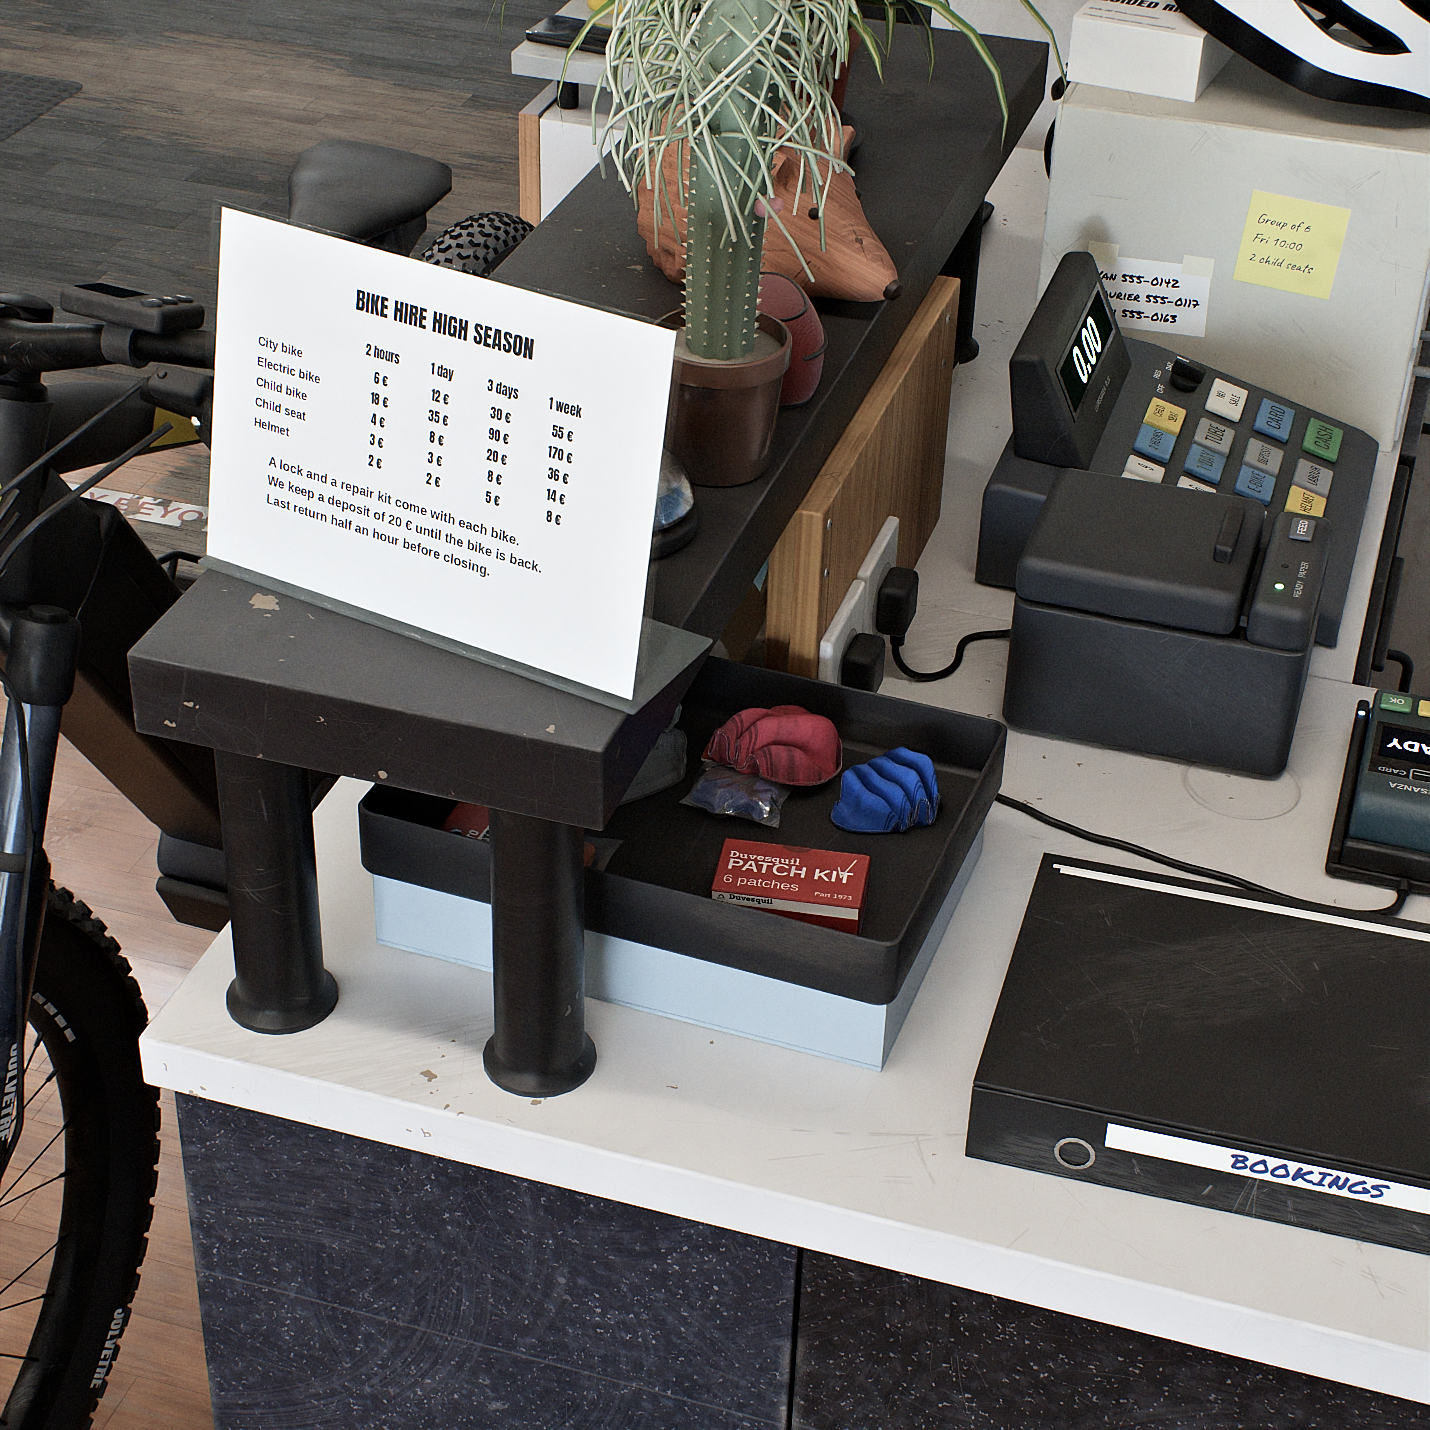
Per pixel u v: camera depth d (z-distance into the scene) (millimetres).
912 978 1469
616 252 1748
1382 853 1576
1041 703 1701
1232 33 1973
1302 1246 1335
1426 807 1567
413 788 1304
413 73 4939
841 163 1362
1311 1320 1293
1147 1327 1324
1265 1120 1338
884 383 1707
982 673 1783
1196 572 1640
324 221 2153
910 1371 1418
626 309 1673
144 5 5217
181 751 2004
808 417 1554
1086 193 2033
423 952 1510
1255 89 2040
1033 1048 1382
